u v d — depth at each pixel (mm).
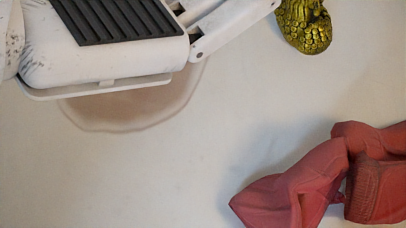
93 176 611
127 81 549
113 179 609
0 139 625
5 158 618
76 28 523
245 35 658
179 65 555
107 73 532
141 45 536
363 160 549
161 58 544
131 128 626
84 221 596
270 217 567
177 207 599
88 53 520
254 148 617
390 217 574
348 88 636
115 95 638
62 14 528
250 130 623
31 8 528
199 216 596
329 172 550
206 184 606
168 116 630
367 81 638
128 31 530
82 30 520
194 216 596
